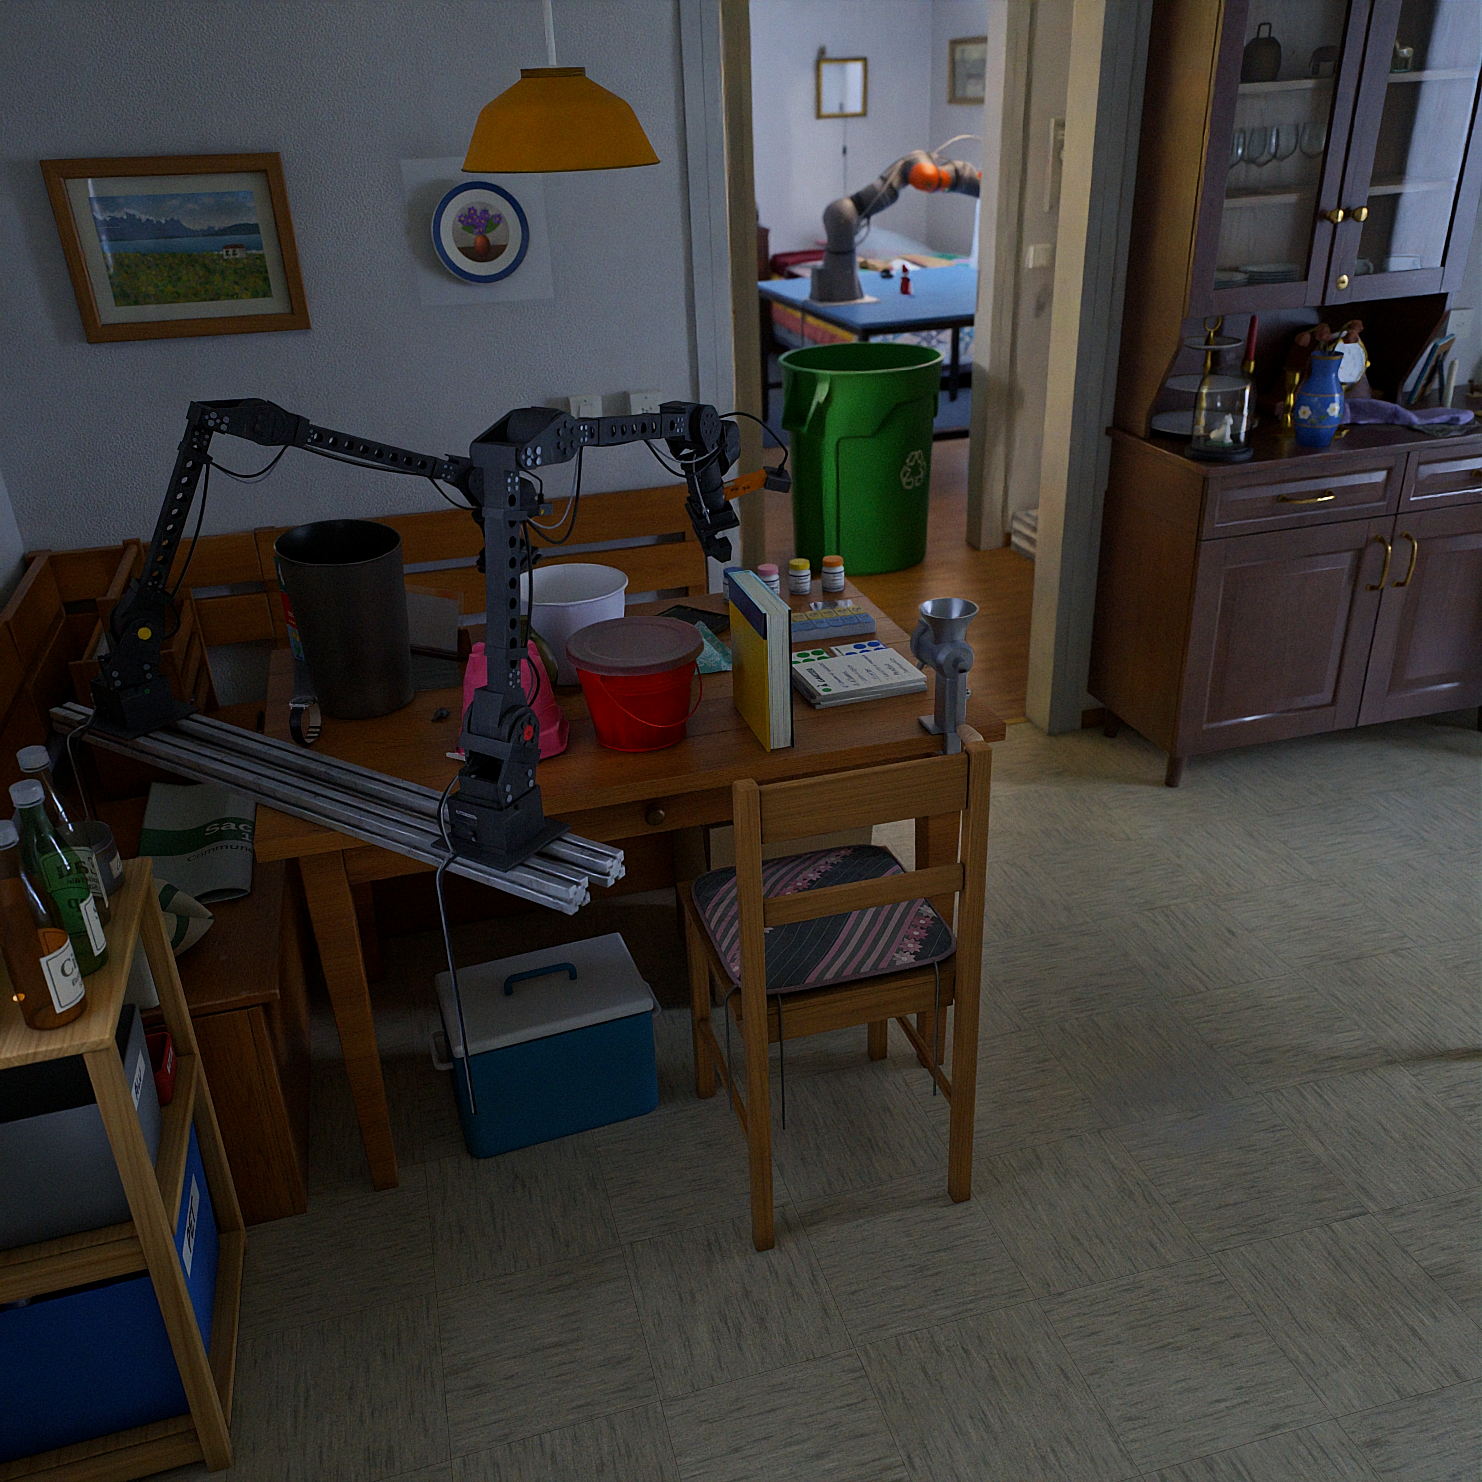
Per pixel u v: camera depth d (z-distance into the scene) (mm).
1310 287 3188
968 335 7997
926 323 6042
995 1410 1933
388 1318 2117
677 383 3165
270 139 2740
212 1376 1864
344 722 2334
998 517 5359
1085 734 3869
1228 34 2887
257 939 2258
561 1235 2252
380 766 2174
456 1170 2397
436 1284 2172
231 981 2154
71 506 2924
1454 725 3832
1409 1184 2292
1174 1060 2590
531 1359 2038
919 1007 2116
